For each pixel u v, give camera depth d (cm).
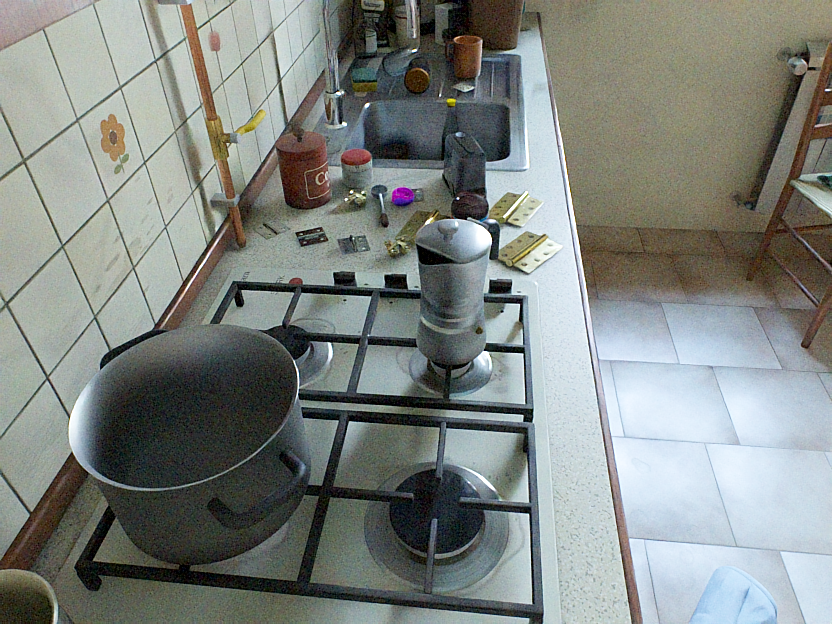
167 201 88.8
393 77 174.9
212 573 57.5
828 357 208.5
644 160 253.7
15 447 61.6
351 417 72.1
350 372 83.4
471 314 74.2
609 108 241.9
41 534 64.6
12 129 59.0
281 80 135.3
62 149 66.1
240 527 49.4
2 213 58.3
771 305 230.1
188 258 96.1
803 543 157.3
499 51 189.3
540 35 201.2
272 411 71.6
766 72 227.3
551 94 161.0
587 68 233.4
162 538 54.9
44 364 65.1
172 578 57.4
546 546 63.5
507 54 185.7
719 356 210.1
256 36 119.8
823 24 215.4
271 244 109.4
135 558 63.5
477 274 70.4
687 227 270.8
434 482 66.6
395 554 62.8
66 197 67.2
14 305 60.4
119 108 76.0
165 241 88.8
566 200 119.0
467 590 60.1
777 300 232.4
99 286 73.9
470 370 83.2
